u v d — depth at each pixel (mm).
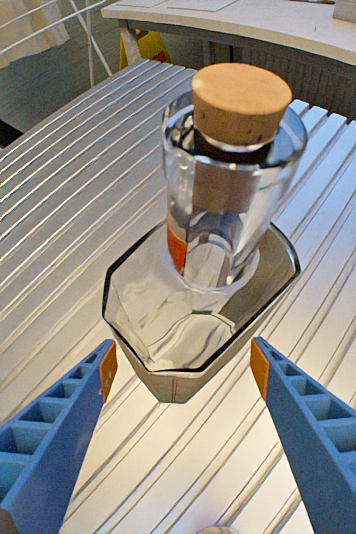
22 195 446
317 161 416
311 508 63
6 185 466
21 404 286
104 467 256
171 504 224
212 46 1111
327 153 407
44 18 834
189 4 660
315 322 300
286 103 55
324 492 58
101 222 402
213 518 214
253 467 231
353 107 967
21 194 447
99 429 264
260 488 222
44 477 60
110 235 379
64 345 312
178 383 130
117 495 232
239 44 632
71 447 78
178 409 265
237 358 282
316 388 88
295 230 350
